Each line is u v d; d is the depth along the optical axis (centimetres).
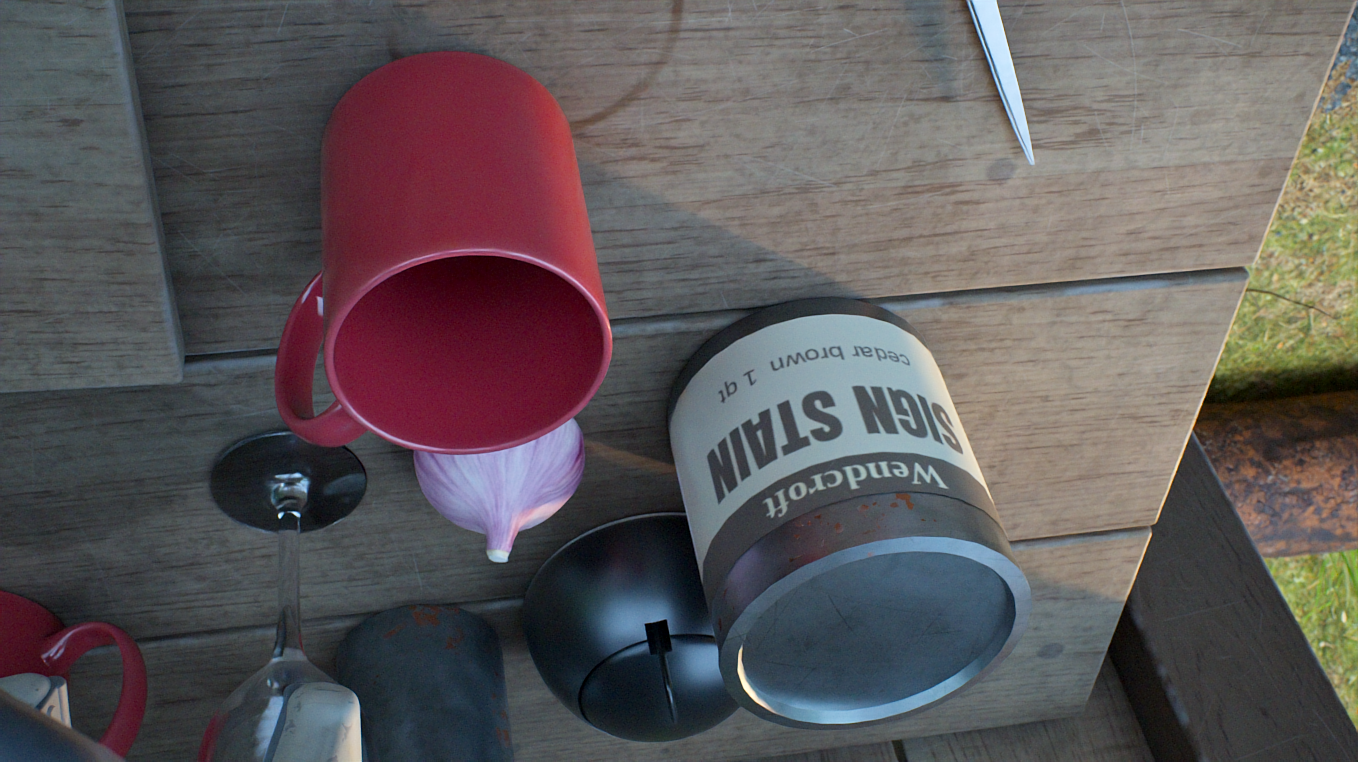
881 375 56.1
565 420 47.1
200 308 54.1
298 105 49.2
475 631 67.7
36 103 45.5
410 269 52.5
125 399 56.4
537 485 57.4
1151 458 69.5
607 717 63.6
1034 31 52.2
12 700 12.3
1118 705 86.4
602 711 63.4
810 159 54.3
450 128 45.6
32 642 61.7
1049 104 54.4
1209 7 52.7
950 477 53.5
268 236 52.5
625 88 50.9
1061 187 57.2
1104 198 58.0
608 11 48.8
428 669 65.0
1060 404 65.8
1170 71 54.4
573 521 65.5
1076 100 54.5
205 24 46.6
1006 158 55.8
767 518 52.7
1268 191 59.2
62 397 55.8
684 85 51.2
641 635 61.7
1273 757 79.2
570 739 77.0
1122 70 54.0
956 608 54.3
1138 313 62.7
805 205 55.7
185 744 71.7
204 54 47.3
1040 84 53.8
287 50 47.7
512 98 47.8
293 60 48.0
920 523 51.2
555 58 49.6
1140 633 84.7
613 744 78.0
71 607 63.8
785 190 55.0
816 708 57.2
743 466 54.6
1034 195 57.3
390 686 64.5
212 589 64.5
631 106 51.4
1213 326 64.1
